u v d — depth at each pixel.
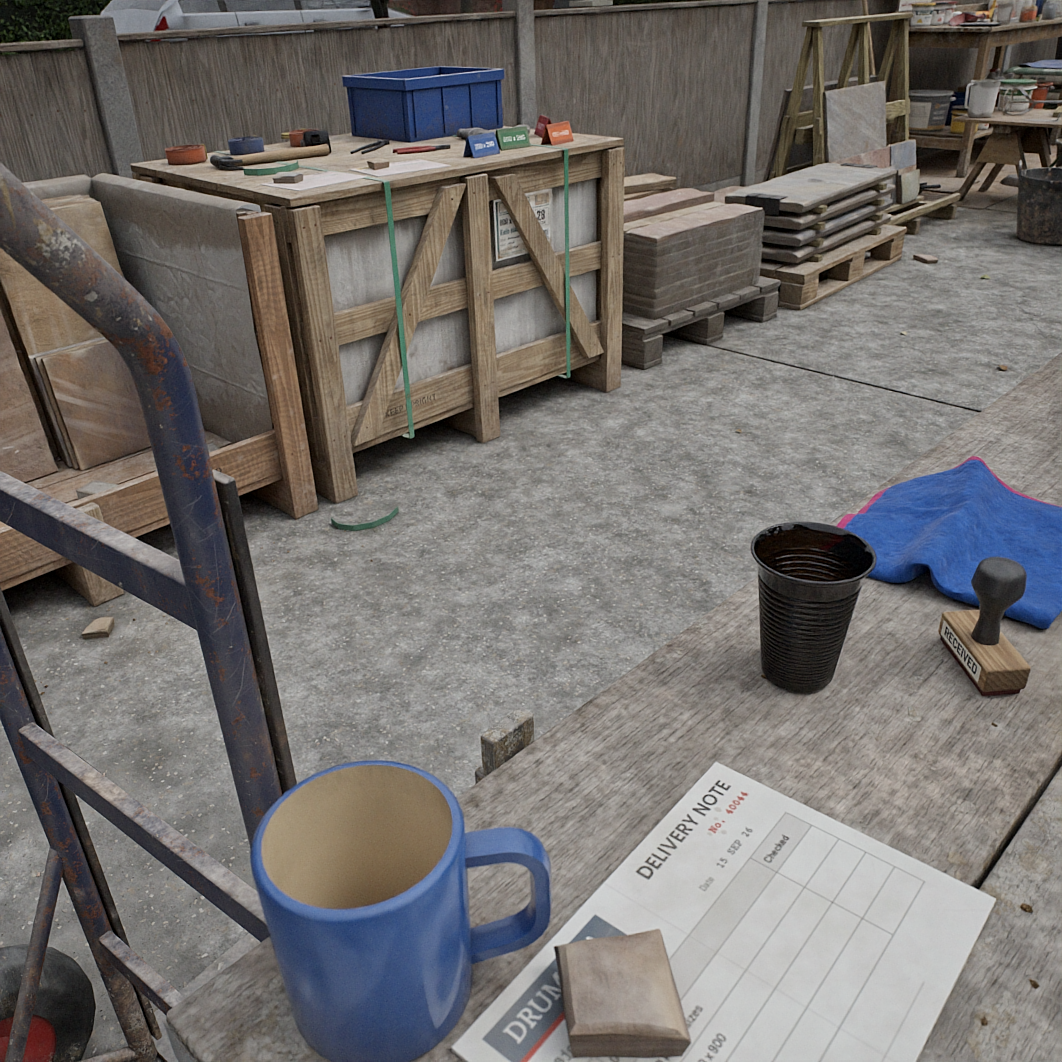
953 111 6.154
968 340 3.466
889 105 4.979
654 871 0.466
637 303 3.343
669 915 0.443
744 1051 0.386
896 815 0.495
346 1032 0.372
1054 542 0.704
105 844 1.518
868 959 0.421
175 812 1.573
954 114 6.147
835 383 3.141
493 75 2.968
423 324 2.571
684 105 5.063
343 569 2.219
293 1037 0.399
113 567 0.618
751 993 0.408
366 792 0.411
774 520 2.361
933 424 2.834
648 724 0.561
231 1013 0.410
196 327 2.440
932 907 0.443
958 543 0.687
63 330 2.391
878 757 0.532
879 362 3.297
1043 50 8.328
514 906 0.453
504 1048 0.390
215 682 0.582
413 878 0.434
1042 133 5.440
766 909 0.445
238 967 0.429
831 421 2.874
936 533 0.690
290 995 0.382
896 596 0.669
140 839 0.819
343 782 0.405
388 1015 0.367
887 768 0.525
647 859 0.472
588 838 0.488
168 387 0.488
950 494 0.749
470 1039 0.394
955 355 3.335
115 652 1.963
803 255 3.824
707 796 0.507
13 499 0.676
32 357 2.335
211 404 2.545
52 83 2.890
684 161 5.214
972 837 0.481
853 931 0.433
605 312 3.001
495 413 2.798
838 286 4.043
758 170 5.777
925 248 4.637
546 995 0.410
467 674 1.867
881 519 0.736
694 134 5.201
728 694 0.583
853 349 3.418
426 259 2.441
